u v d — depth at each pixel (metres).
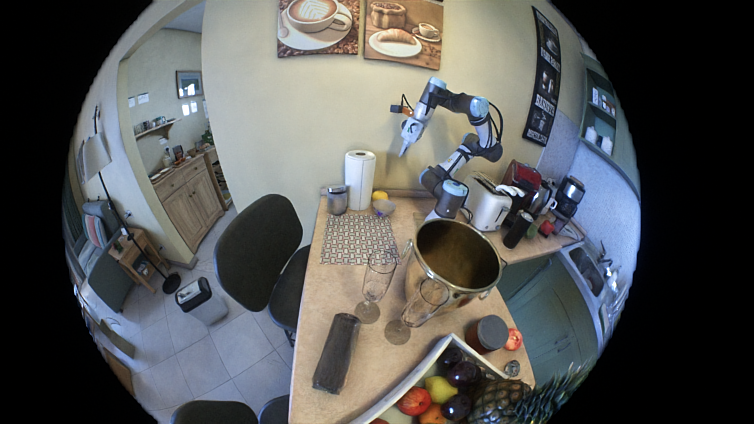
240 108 0.583
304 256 0.800
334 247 0.574
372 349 0.320
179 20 0.528
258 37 0.416
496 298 0.399
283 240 0.712
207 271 1.333
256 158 0.727
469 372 0.192
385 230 0.653
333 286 0.455
